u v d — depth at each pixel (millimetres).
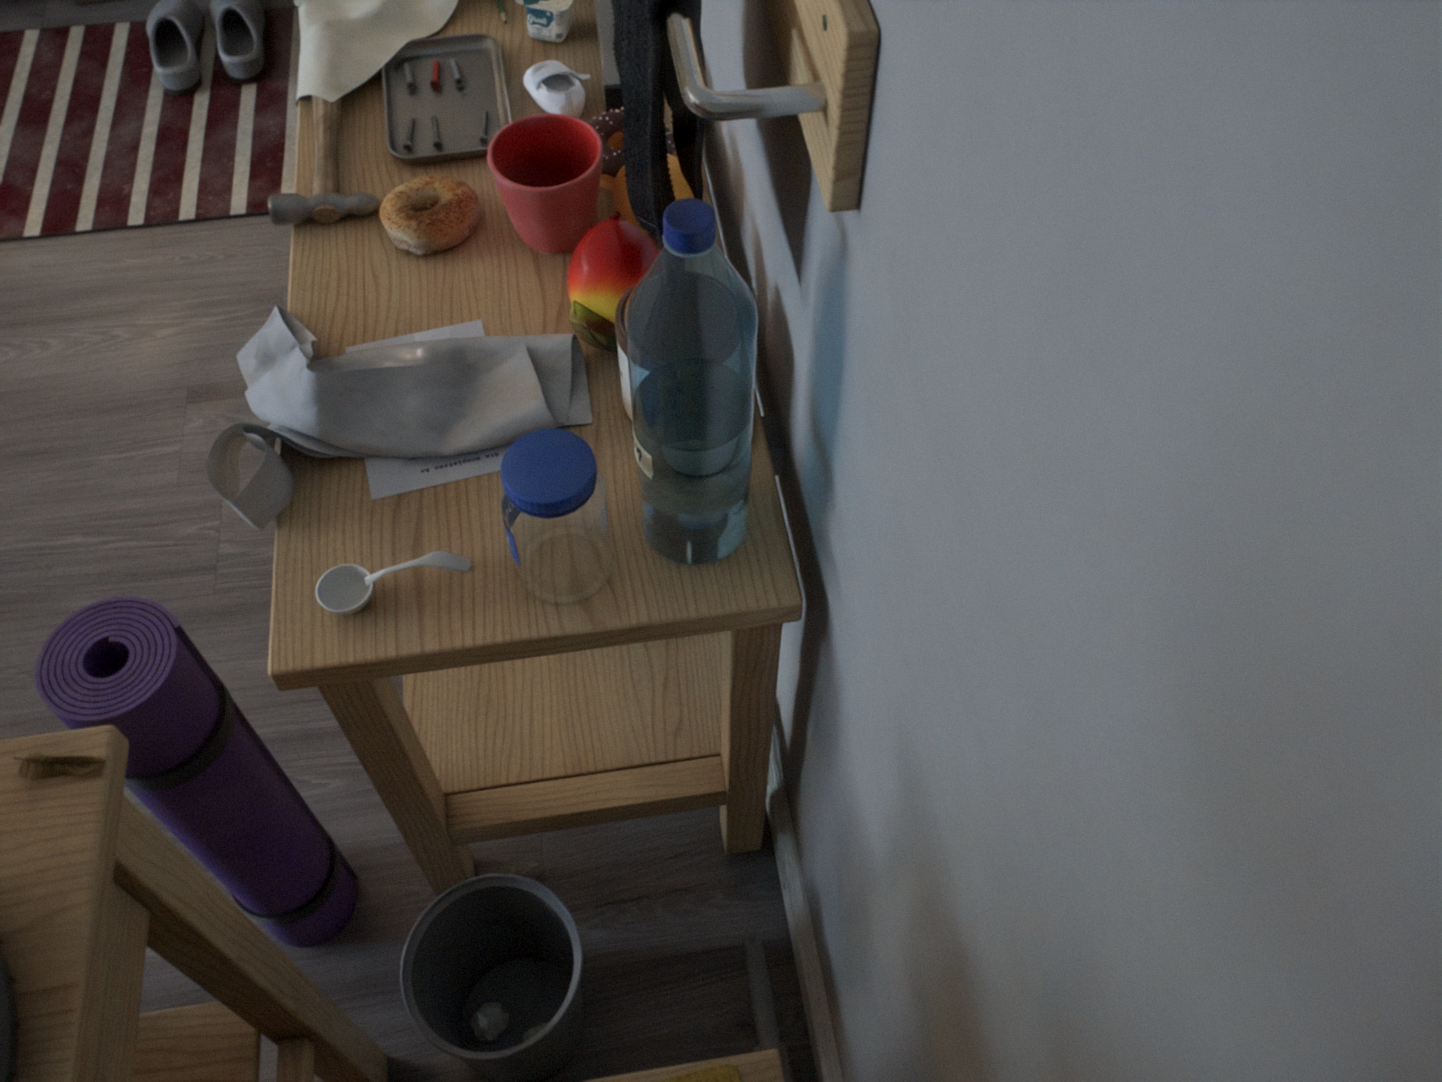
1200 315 347
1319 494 300
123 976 755
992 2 475
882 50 637
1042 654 511
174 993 1415
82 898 678
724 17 1167
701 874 1498
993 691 586
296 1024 1078
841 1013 1225
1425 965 282
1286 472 313
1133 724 428
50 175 2192
